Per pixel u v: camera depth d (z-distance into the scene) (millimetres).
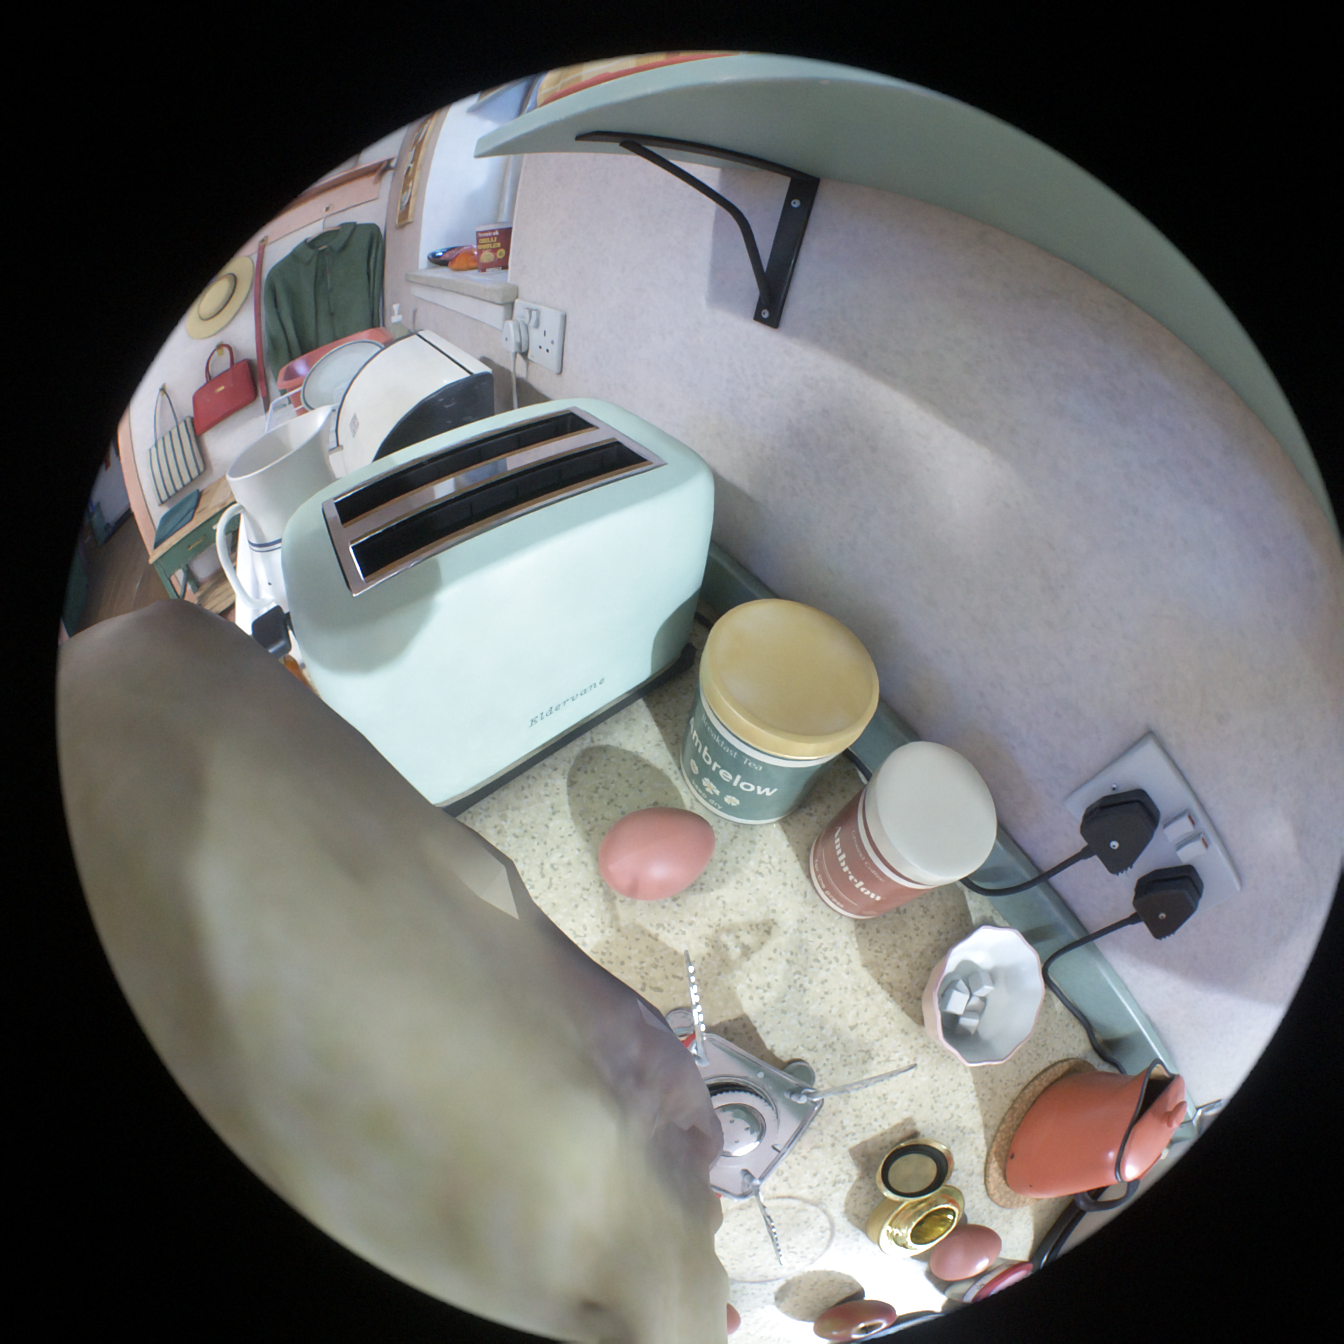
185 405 723
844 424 298
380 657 192
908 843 254
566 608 261
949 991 291
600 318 414
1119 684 227
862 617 374
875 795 269
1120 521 187
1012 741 311
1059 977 319
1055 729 278
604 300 394
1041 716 283
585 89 56
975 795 278
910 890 274
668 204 267
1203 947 198
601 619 290
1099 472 183
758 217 231
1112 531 193
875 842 266
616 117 80
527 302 478
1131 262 57
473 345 679
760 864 357
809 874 356
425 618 198
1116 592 207
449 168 493
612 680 348
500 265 552
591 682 330
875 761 408
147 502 813
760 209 225
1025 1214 175
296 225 491
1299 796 117
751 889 345
